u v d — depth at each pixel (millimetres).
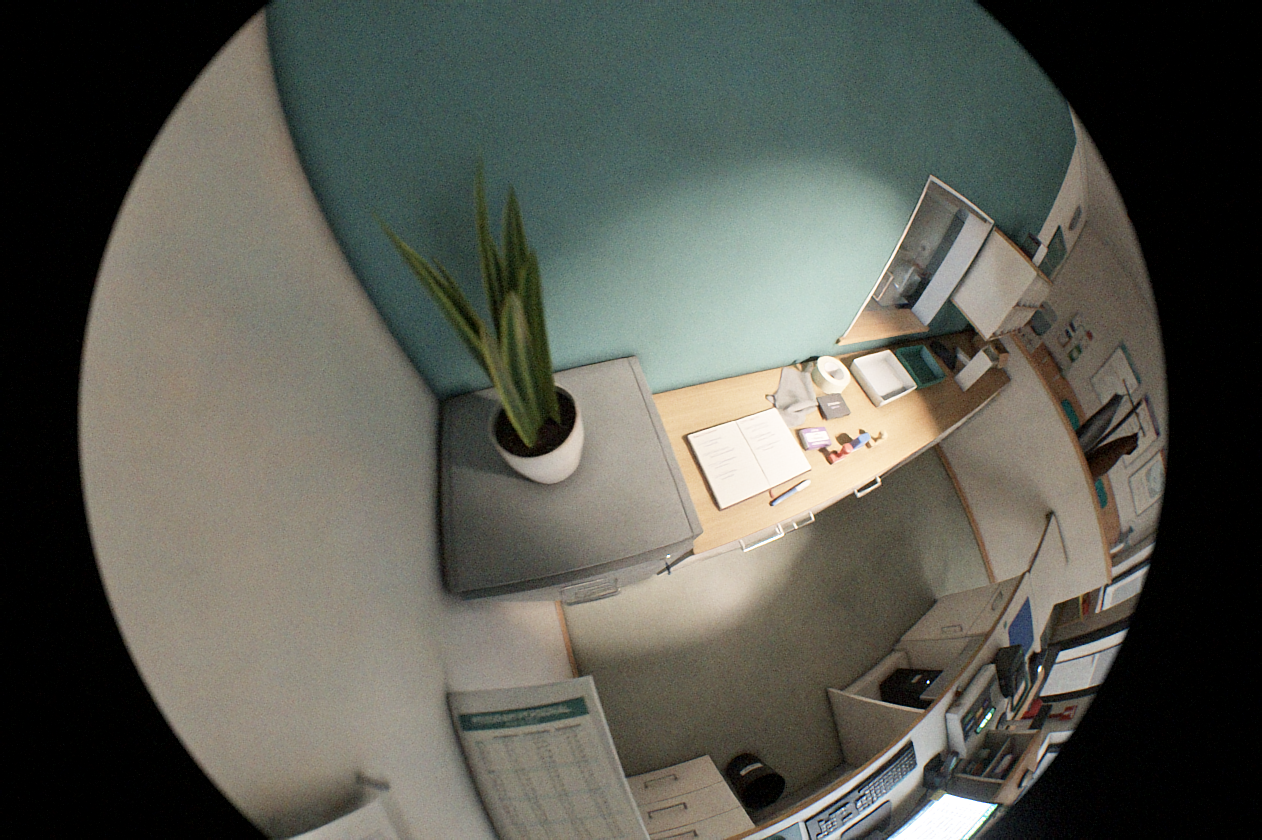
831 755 810
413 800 129
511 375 342
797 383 913
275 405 196
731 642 1241
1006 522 1073
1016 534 966
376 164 245
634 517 529
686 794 617
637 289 574
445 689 329
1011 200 372
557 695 341
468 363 604
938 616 957
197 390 94
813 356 962
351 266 343
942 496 1557
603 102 280
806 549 1467
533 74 225
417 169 279
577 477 567
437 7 101
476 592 461
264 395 180
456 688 357
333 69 102
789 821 315
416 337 505
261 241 154
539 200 382
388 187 280
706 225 484
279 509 178
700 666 1186
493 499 541
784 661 1162
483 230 241
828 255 590
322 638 172
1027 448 920
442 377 610
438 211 341
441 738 252
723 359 843
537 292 292
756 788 717
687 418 847
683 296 617
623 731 1015
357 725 147
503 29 160
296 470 215
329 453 276
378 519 346
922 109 238
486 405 650
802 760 831
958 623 755
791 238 536
